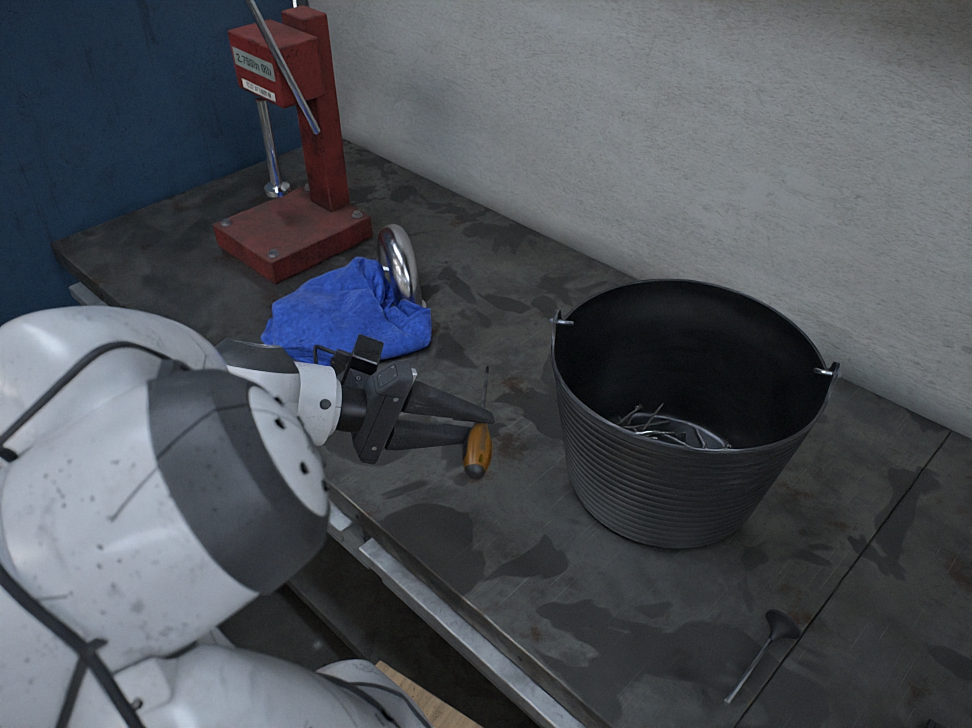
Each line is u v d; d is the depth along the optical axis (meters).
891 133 1.062
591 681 0.891
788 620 0.905
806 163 1.165
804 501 1.087
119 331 0.406
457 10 1.507
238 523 0.314
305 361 1.307
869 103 1.064
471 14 1.487
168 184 1.827
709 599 0.971
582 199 1.511
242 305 1.433
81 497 0.310
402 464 1.139
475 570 1.003
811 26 1.070
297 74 1.342
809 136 1.142
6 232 1.618
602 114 1.383
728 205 1.291
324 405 0.810
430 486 1.108
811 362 0.991
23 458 0.339
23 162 1.581
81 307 0.420
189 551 0.312
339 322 1.310
